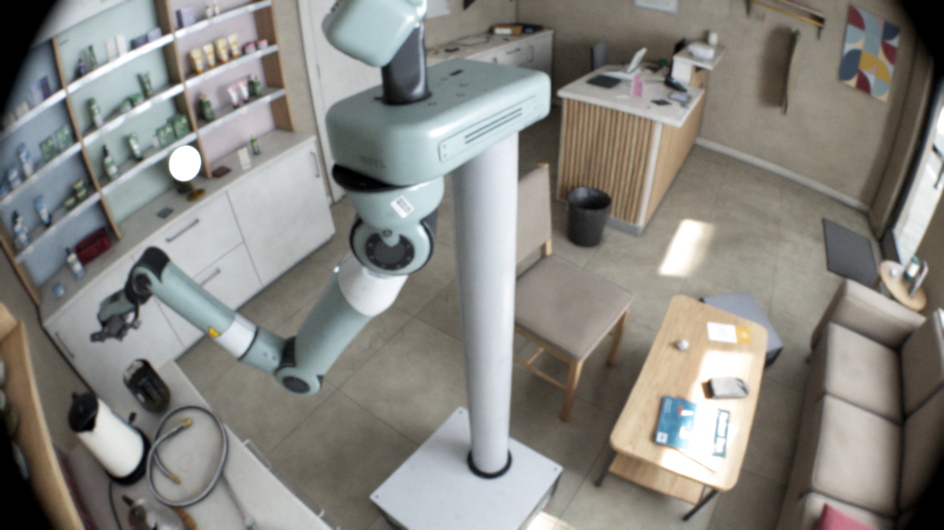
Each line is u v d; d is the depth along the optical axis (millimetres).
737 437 1366
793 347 2154
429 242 627
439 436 1588
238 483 833
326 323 734
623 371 2145
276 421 1946
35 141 1280
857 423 1275
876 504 989
